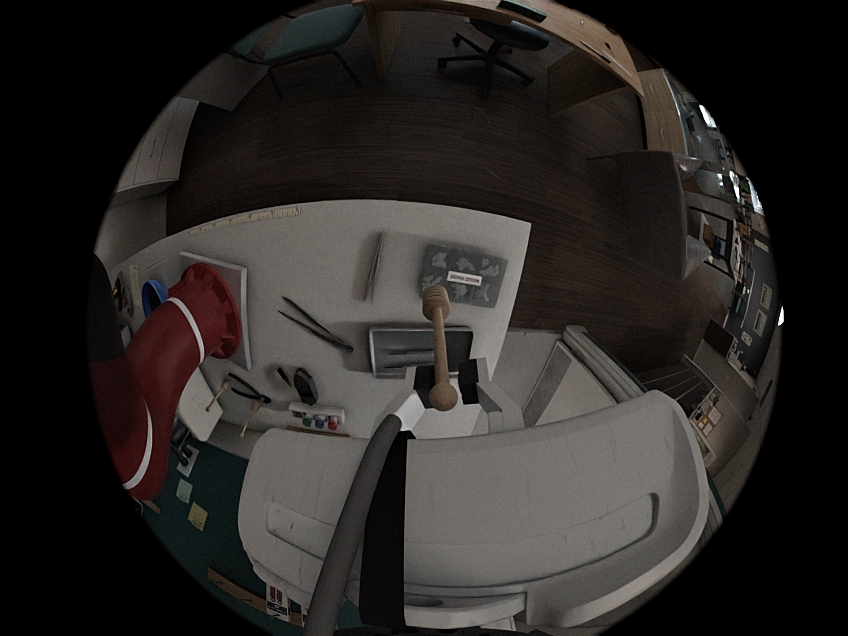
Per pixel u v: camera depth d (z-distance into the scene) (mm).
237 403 422
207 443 372
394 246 306
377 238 297
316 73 522
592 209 1120
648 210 678
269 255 281
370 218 282
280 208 250
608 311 1533
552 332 1551
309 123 727
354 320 353
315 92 612
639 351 1877
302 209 258
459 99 764
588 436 56
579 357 1370
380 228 291
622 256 1300
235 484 318
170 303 168
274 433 85
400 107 770
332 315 344
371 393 431
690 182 551
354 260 308
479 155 953
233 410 434
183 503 151
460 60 561
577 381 1302
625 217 1142
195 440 352
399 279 330
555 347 1595
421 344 383
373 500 52
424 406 113
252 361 367
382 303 345
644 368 2064
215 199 785
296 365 382
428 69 632
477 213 294
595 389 1123
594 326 1586
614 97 587
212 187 732
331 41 229
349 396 430
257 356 363
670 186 442
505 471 57
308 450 75
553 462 54
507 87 707
